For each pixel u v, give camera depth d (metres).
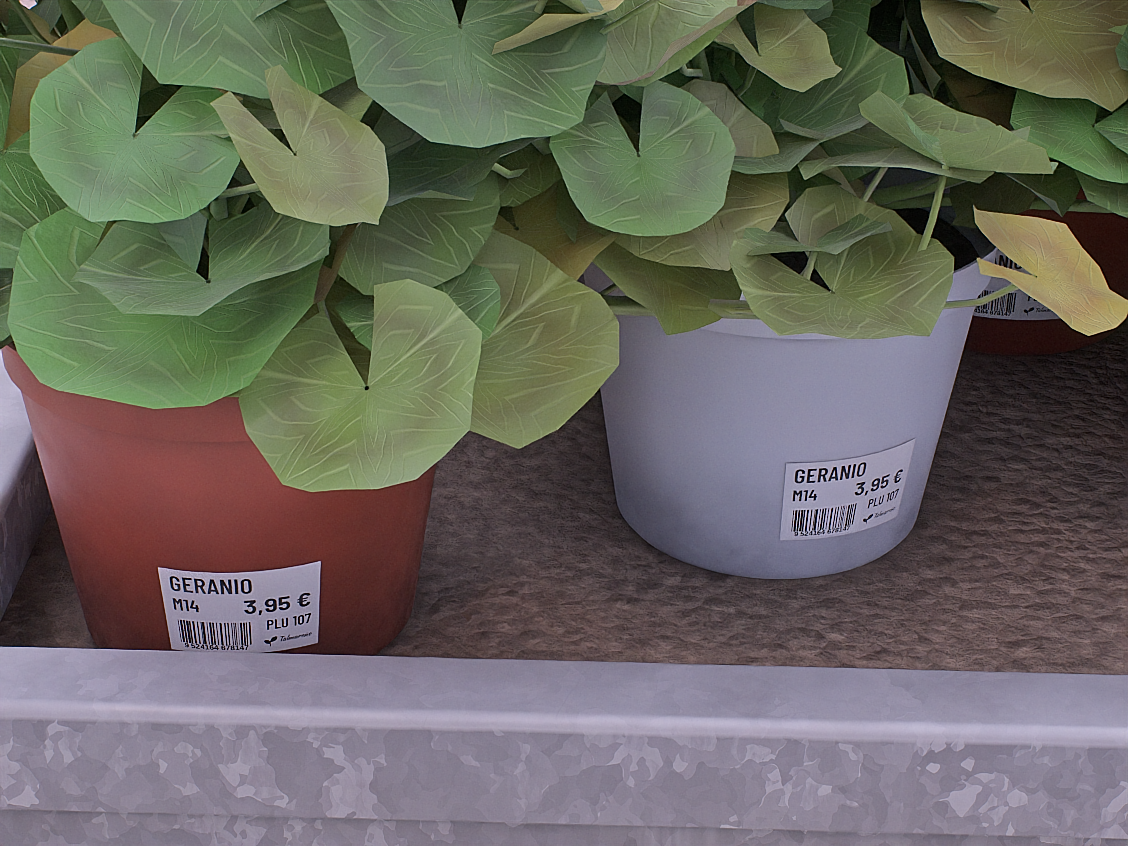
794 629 0.724
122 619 0.682
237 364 0.504
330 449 0.502
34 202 0.560
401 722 0.625
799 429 0.713
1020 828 0.635
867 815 0.634
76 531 0.676
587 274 0.727
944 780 0.628
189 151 0.506
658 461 0.740
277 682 0.636
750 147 0.596
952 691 0.636
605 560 0.760
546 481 0.806
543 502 0.793
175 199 0.500
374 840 0.659
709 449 0.724
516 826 0.655
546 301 0.564
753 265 0.568
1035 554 0.767
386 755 0.629
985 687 0.638
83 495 0.660
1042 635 0.723
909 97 0.614
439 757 0.629
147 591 0.669
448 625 0.724
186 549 0.655
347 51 0.524
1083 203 0.689
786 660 0.709
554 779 0.632
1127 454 0.829
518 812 0.637
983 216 0.584
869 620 0.729
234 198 0.538
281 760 0.631
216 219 0.526
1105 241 0.875
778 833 0.654
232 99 0.485
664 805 0.635
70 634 0.716
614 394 0.747
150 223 0.522
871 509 0.741
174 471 0.639
